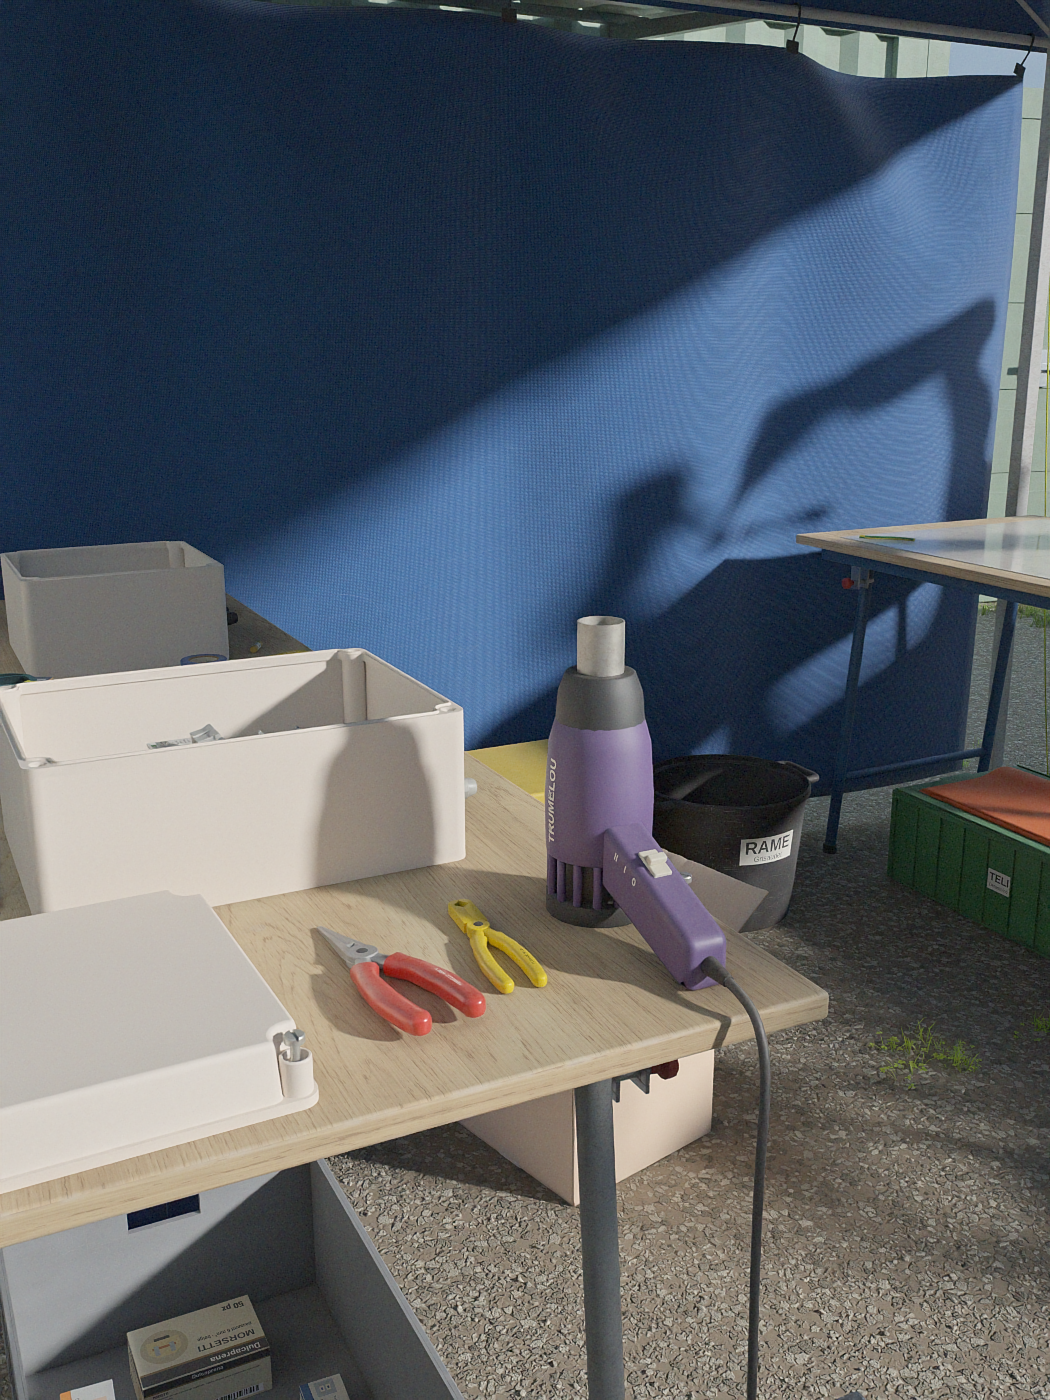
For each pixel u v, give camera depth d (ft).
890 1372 5.409
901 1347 5.542
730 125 9.338
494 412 9.186
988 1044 7.904
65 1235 5.290
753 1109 7.248
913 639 11.288
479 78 8.512
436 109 8.380
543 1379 5.378
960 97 10.317
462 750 3.758
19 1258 5.226
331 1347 5.507
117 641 5.939
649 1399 5.275
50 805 3.267
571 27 15.785
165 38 7.664
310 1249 5.824
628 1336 5.607
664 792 10.029
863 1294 5.849
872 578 10.027
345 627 8.943
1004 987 8.593
